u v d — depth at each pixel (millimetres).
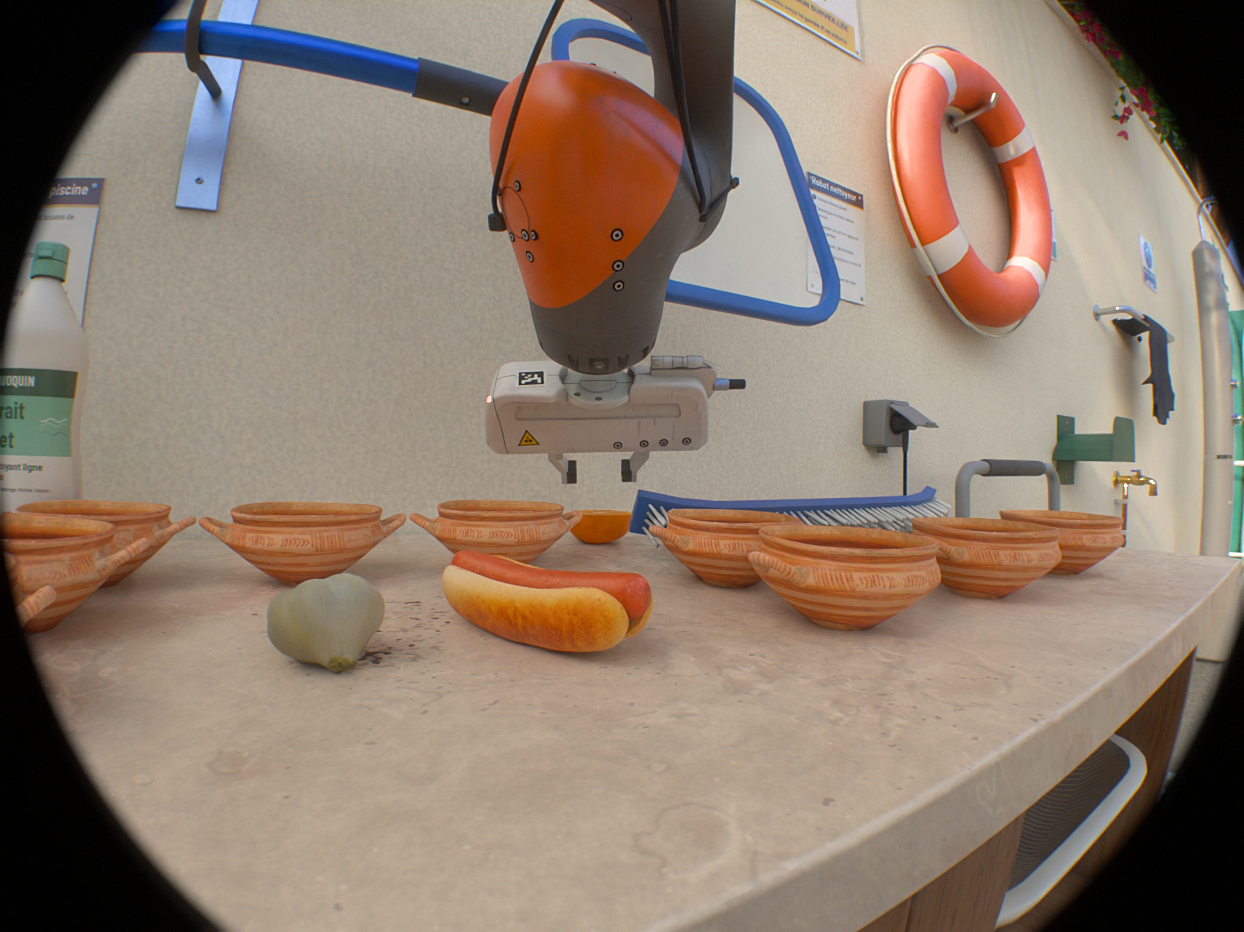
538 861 118
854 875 127
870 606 271
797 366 893
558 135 295
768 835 129
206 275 505
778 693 216
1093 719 206
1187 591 352
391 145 590
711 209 378
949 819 149
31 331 314
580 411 472
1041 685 214
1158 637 261
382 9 578
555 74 297
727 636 286
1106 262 1616
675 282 536
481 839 125
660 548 552
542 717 192
